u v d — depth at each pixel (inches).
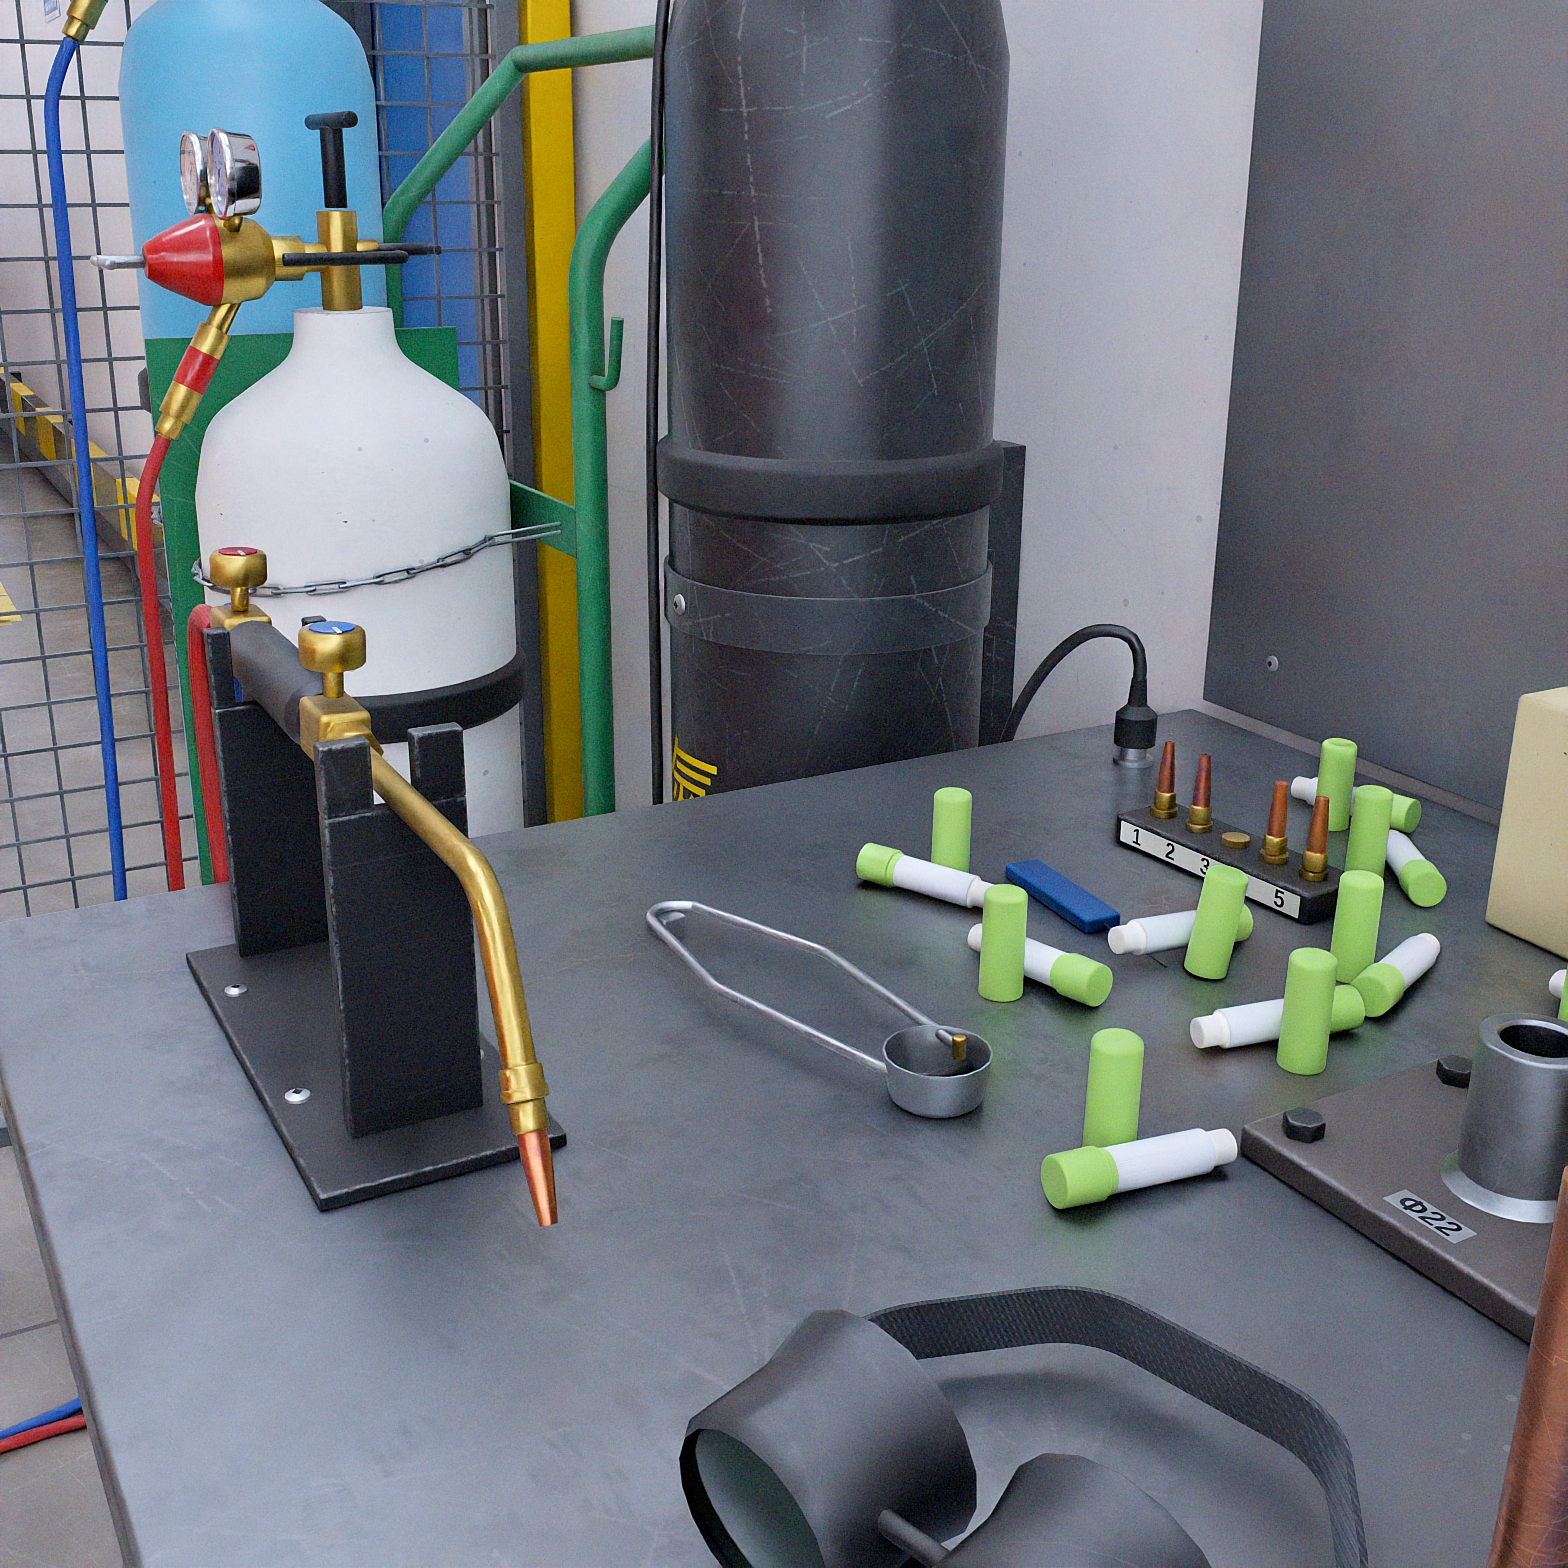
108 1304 21.00
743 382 42.01
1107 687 49.35
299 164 57.27
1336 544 40.43
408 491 51.47
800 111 39.49
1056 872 33.60
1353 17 37.57
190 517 58.36
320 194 58.01
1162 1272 21.88
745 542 43.27
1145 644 47.63
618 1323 20.81
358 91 58.62
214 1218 22.78
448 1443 18.79
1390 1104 24.96
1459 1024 28.36
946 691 45.29
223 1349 20.23
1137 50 44.25
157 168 57.08
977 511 44.72
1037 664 52.07
